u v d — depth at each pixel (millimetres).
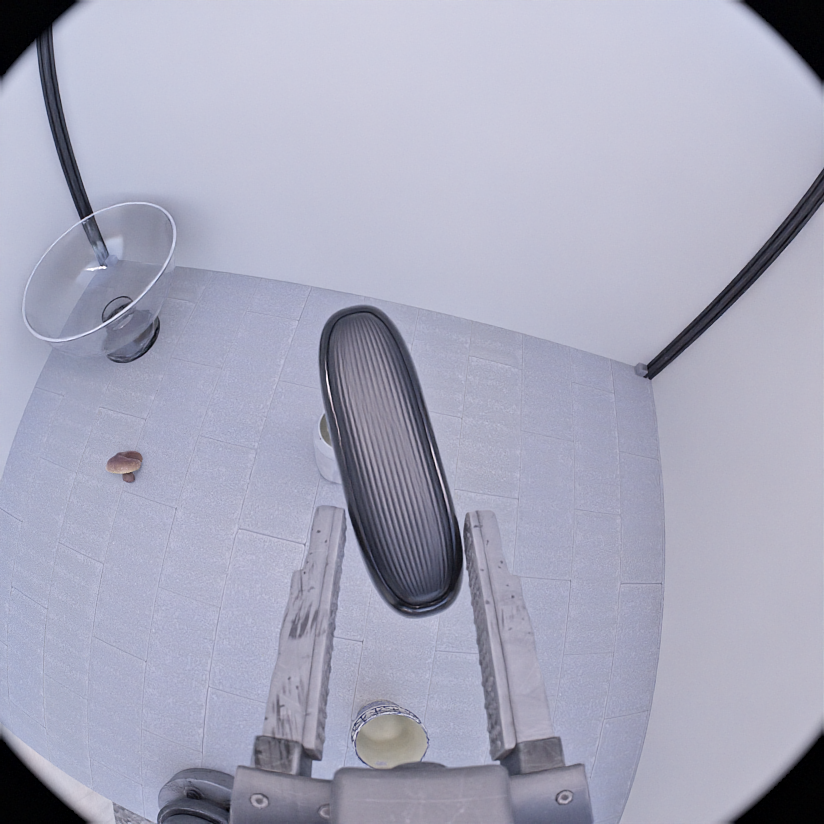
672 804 274
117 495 465
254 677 406
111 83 307
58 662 335
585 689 455
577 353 698
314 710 89
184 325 592
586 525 564
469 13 263
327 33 295
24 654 316
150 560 440
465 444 587
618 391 680
